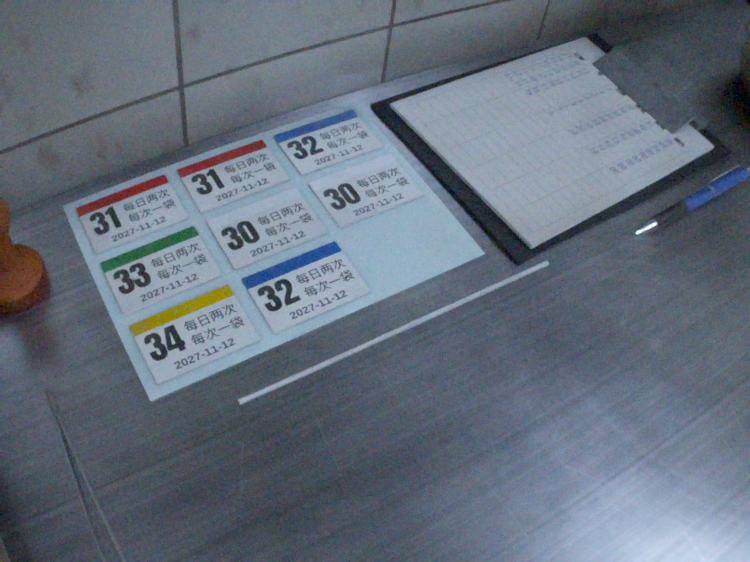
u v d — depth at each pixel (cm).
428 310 43.3
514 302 44.2
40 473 35.1
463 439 38.8
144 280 42.2
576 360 42.3
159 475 35.9
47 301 41.0
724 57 63.0
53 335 39.7
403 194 47.9
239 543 34.4
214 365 39.7
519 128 52.2
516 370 41.5
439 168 49.4
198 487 35.8
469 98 53.4
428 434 38.8
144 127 45.7
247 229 45.0
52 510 34.1
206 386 39.1
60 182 45.0
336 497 36.3
